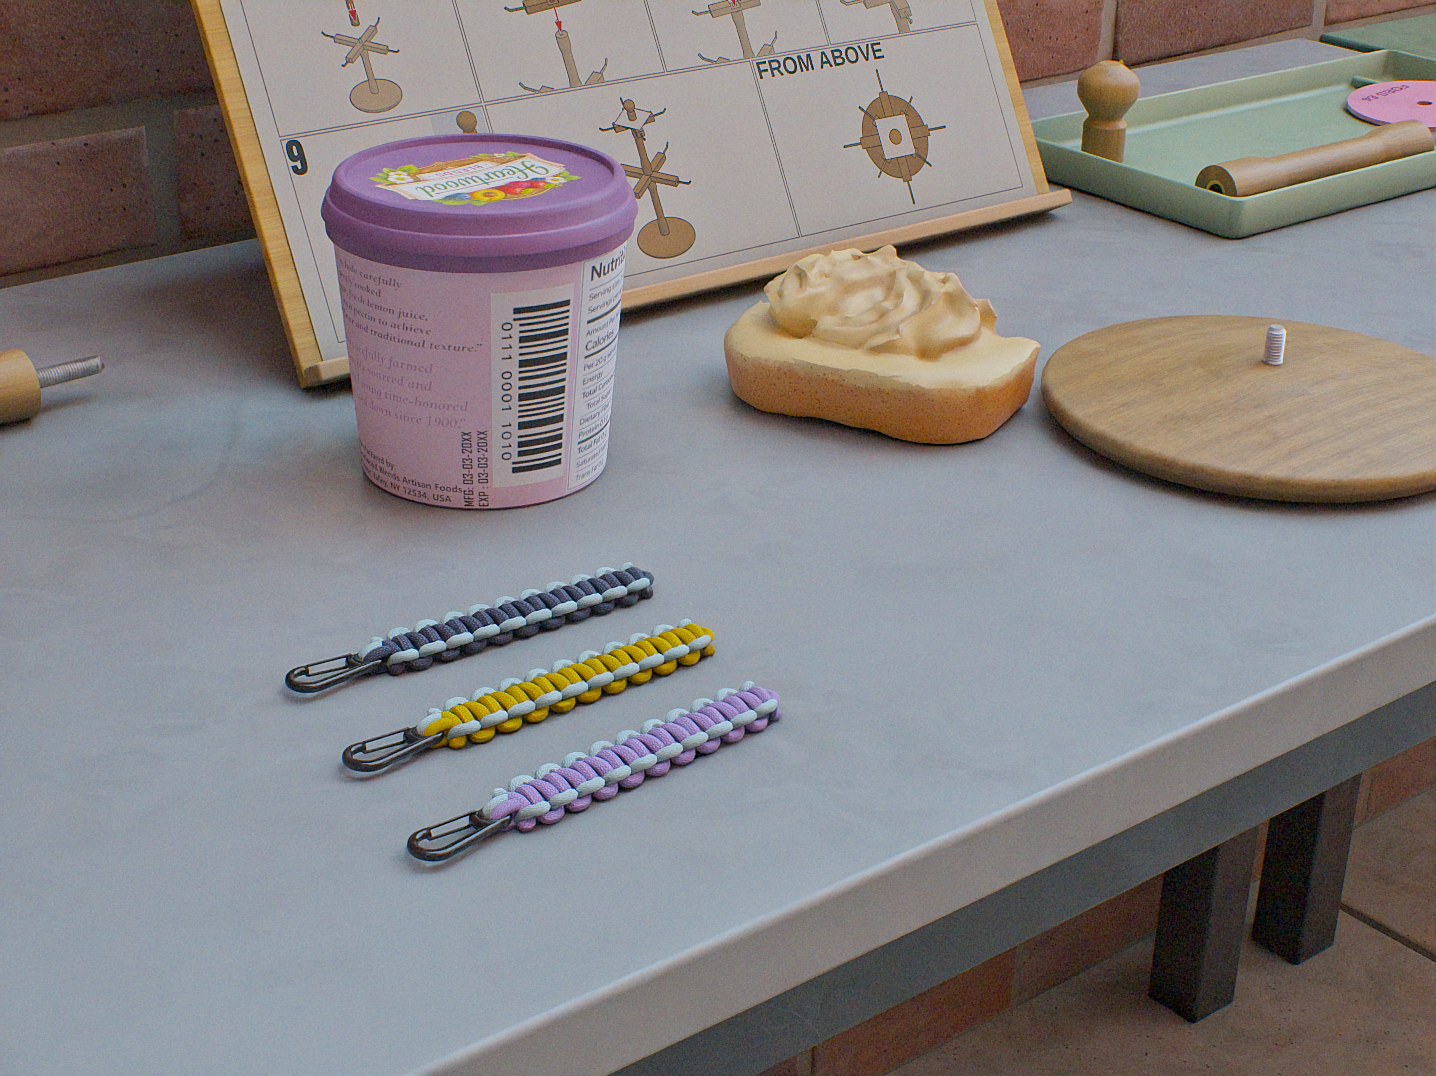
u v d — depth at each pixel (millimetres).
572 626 758
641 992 586
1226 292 1086
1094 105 1254
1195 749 711
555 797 648
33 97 1054
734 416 929
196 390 942
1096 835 692
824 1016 713
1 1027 557
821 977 705
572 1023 573
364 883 619
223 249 1110
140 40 1078
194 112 1111
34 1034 555
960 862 653
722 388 957
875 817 655
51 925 597
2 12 1030
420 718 701
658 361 984
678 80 1065
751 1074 700
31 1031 556
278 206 942
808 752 688
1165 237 1163
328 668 728
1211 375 916
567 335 819
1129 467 883
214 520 827
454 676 725
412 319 807
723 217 1070
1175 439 875
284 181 945
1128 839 787
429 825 646
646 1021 591
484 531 824
